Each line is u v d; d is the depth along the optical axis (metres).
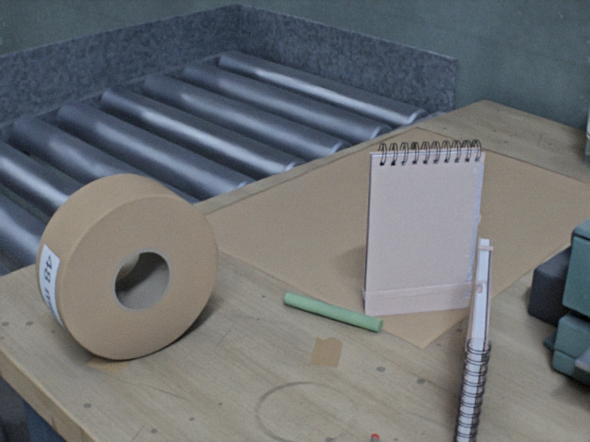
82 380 0.635
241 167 1.105
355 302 0.740
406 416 0.604
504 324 0.709
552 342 0.674
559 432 0.583
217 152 1.134
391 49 1.257
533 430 0.587
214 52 1.474
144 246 0.627
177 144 1.199
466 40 1.251
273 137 1.167
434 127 1.123
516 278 0.776
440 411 0.608
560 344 0.628
